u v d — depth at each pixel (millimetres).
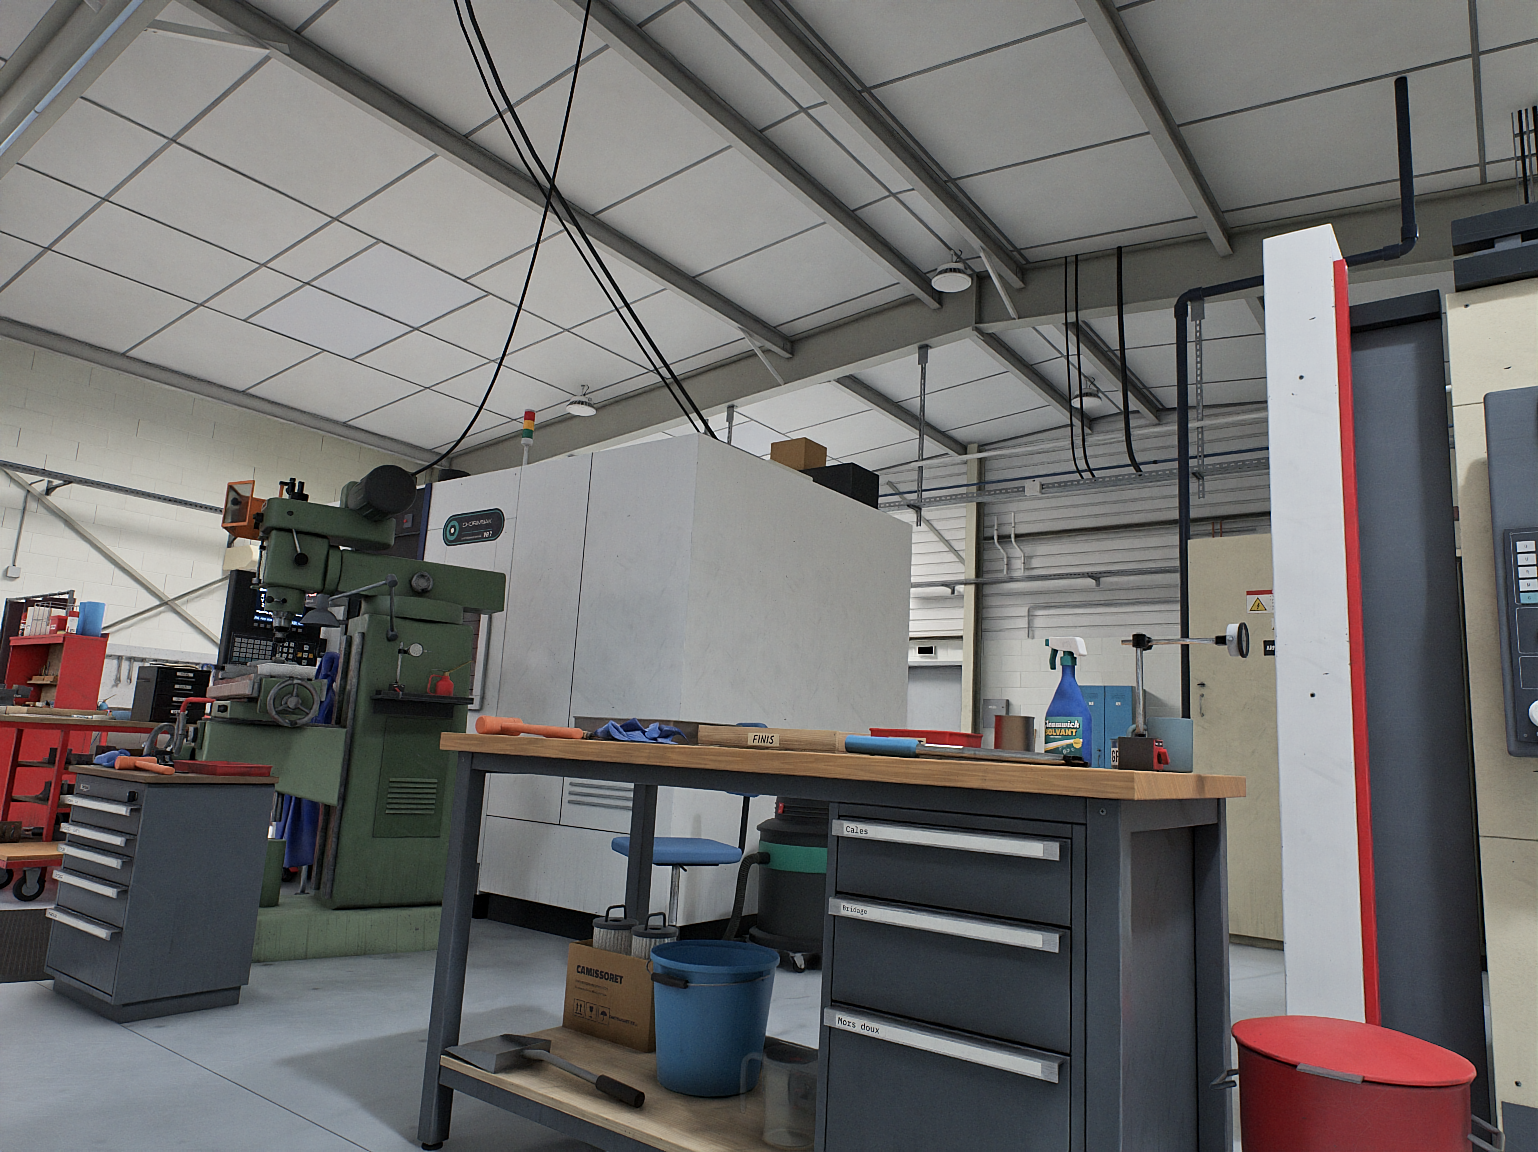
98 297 8970
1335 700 2344
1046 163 6950
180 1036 2844
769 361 10138
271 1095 2433
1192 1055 1816
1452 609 2355
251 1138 2177
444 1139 2184
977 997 1493
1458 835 2276
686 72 6290
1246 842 5392
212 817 3151
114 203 7579
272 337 9787
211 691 4414
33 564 9742
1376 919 2342
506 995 3485
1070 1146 1384
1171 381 10804
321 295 9007
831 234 8146
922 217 7915
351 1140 2195
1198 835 1890
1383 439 2500
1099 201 7356
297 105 6560
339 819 4122
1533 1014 2039
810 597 5141
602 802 4473
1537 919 2061
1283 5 5222
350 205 7659
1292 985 2300
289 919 3869
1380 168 6530
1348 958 2244
